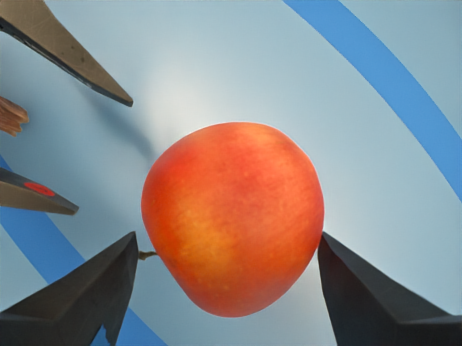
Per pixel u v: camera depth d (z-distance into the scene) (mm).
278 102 213
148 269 221
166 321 222
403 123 209
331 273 108
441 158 208
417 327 61
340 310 101
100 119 220
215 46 214
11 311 76
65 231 223
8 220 225
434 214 209
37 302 80
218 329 220
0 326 55
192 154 97
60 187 223
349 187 212
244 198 89
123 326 223
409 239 211
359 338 88
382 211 212
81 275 95
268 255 92
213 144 98
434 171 208
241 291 95
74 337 82
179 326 221
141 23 216
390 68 208
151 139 218
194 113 216
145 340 223
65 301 82
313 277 216
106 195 221
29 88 222
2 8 84
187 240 92
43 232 224
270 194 91
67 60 96
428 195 209
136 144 219
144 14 216
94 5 217
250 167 92
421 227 210
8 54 222
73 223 223
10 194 100
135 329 223
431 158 208
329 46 210
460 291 209
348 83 210
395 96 208
